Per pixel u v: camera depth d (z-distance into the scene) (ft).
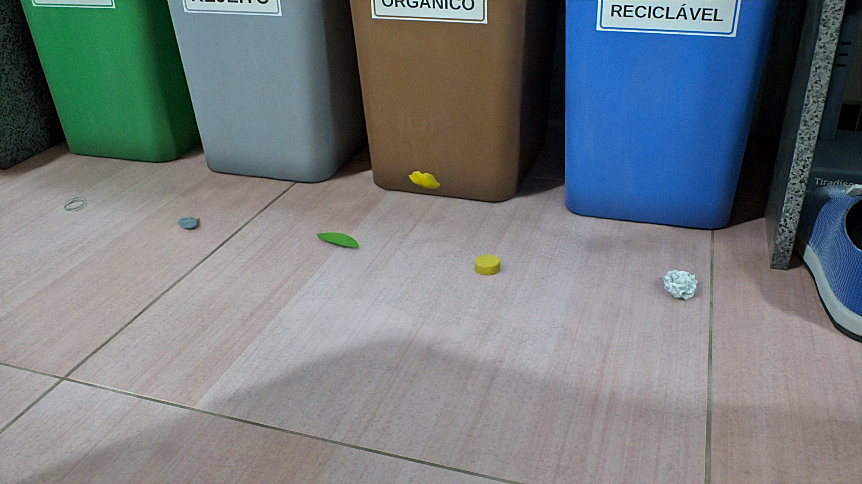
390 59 3.285
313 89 3.488
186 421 2.223
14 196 3.711
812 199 2.934
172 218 3.437
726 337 2.514
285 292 2.847
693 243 3.091
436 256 3.058
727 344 2.479
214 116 3.706
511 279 2.884
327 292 2.839
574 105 3.097
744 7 2.704
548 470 2.013
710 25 2.770
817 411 2.179
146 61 3.746
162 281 2.943
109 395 2.337
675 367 2.382
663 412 2.200
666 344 2.491
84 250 3.188
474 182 3.446
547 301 2.741
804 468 1.986
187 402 2.300
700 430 2.128
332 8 3.477
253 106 3.602
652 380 2.330
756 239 3.105
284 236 3.250
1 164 4.007
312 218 3.396
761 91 4.028
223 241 3.224
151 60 3.756
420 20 3.150
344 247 3.147
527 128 3.541
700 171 3.058
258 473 2.032
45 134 4.249
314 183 3.741
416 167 3.511
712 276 2.865
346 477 2.011
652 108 2.991
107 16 3.653
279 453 2.097
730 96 2.875
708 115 2.936
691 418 2.173
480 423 2.183
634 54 2.908
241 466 2.056
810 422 2.140
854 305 2.448
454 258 3.039
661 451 2.061
